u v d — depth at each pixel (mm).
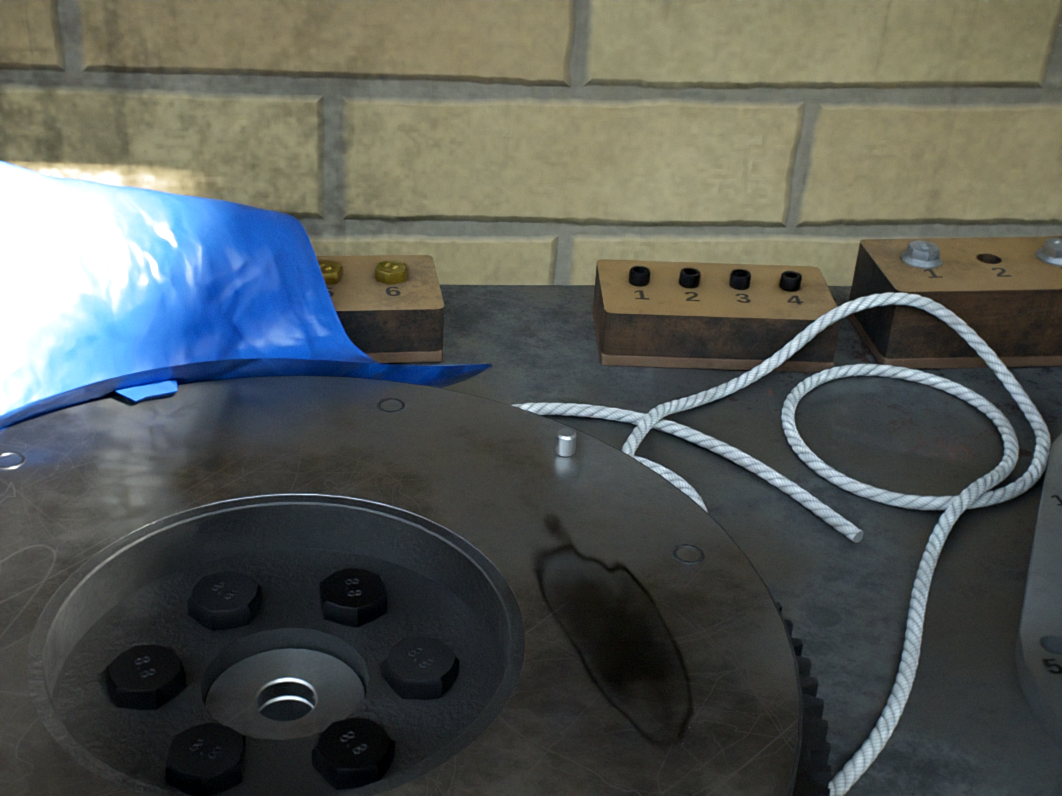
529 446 470
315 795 365
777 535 564
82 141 701
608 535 432
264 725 392
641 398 643
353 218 732
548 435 476
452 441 470
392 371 504
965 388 654
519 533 431
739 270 680
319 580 434
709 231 753
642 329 655
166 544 428
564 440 463
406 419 479
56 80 687
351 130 710
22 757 350
